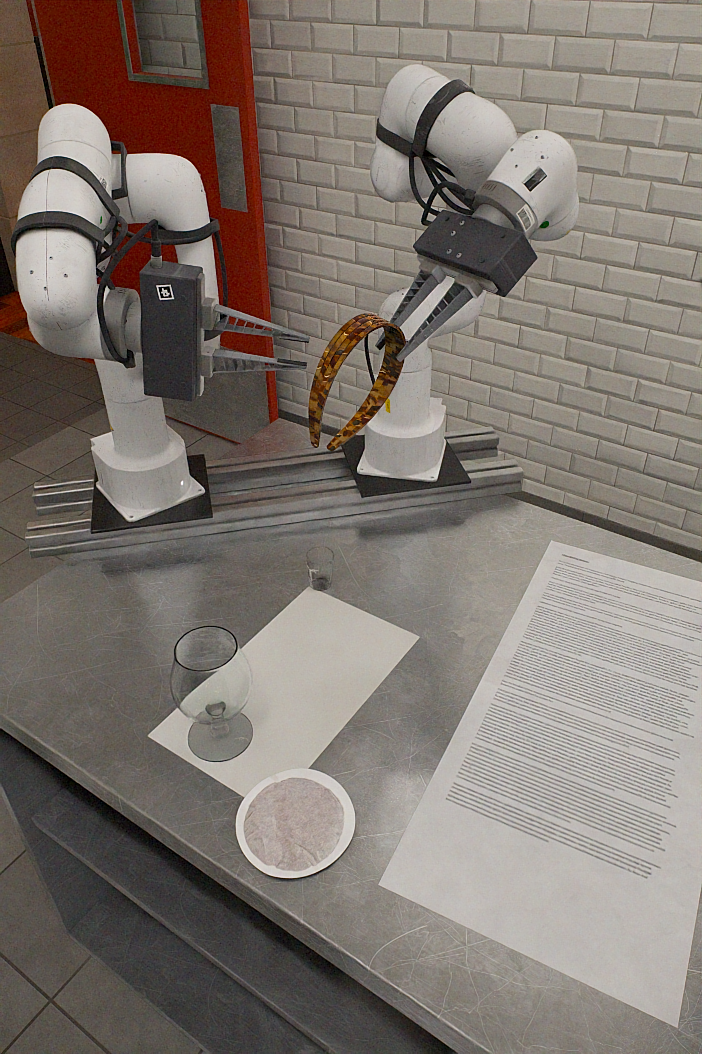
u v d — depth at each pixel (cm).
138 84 253.7
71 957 160.7
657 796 85.9
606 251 216.7
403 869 79.6
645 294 216.5
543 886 78.1
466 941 74.0
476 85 214.0
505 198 84.7
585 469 254.8
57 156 83.1
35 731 93.9
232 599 111.8
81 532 118.5
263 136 260.3
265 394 292.5
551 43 198.7
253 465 131.9
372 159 105.7
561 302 231.2
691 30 181.1
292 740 92.3
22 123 413.0
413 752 90.9
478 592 112.4
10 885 172.9
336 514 126.6
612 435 243.4
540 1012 69.1
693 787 86.8
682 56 184.6
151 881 119.8
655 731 92.8
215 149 249.2
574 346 235.8
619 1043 67.1
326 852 80.5
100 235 80.1
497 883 78.4
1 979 157.5
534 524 124.9
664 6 181.7
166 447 119.5
